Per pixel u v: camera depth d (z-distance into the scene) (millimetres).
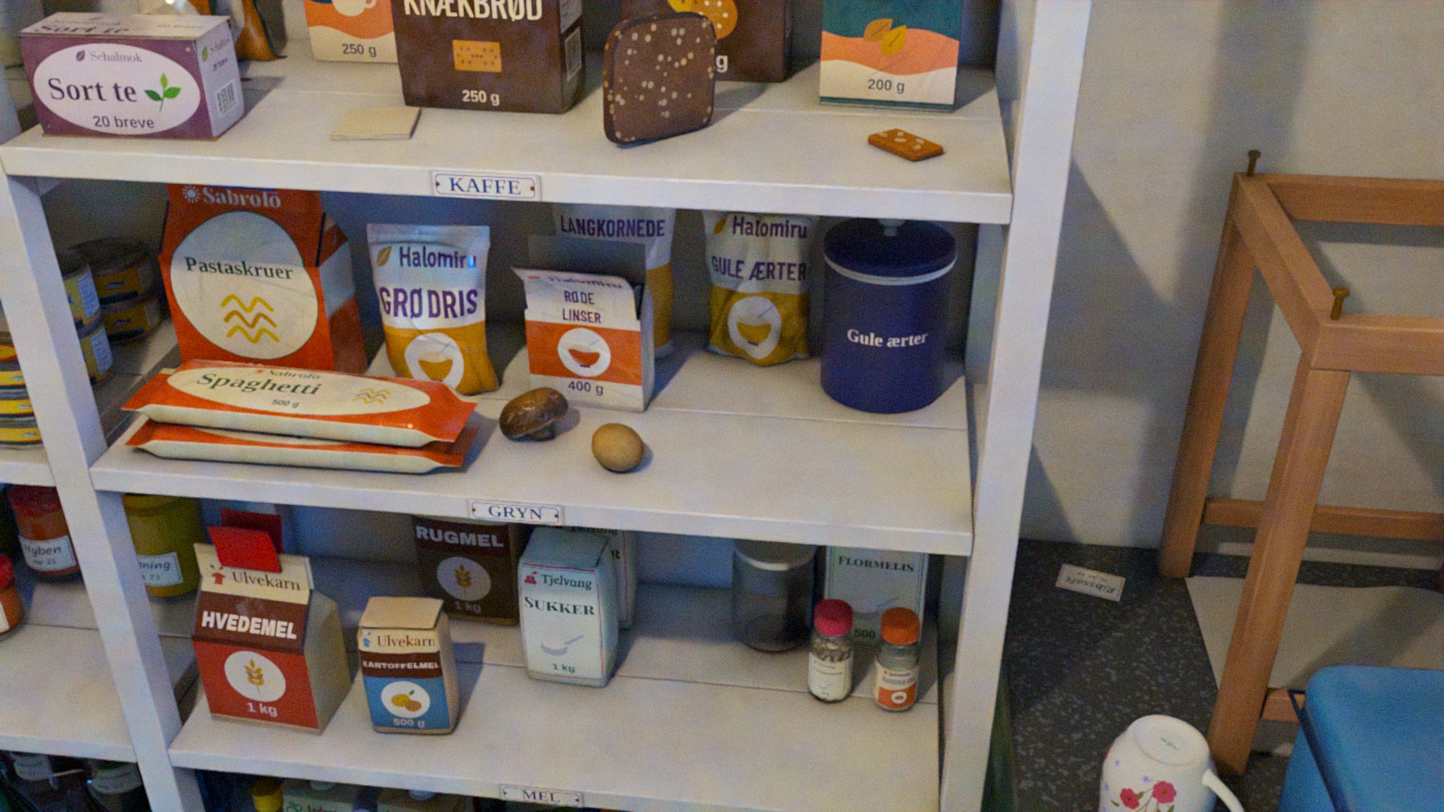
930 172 943
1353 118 1164
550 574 1302
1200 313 1272
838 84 1064
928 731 1311
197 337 1220
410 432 1084
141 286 1316
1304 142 1180
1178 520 1324
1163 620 1301
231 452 1120
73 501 1149
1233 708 1089
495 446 1159
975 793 1183
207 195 1178
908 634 1285
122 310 1309
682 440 1168
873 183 925
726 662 1398
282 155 973
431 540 1401
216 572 1270
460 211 1319
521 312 1367
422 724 1296
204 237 1179
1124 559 1385
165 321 1367
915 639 1294
